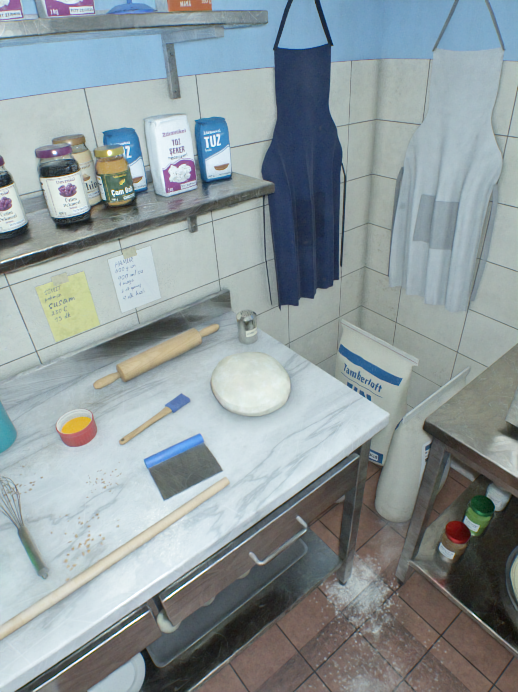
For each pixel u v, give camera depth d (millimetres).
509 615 1270
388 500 1676
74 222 914
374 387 1803
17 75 875
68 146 845
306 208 1506
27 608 708
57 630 695
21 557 805
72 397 1185
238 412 1071
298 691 1310
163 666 1202
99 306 1226
